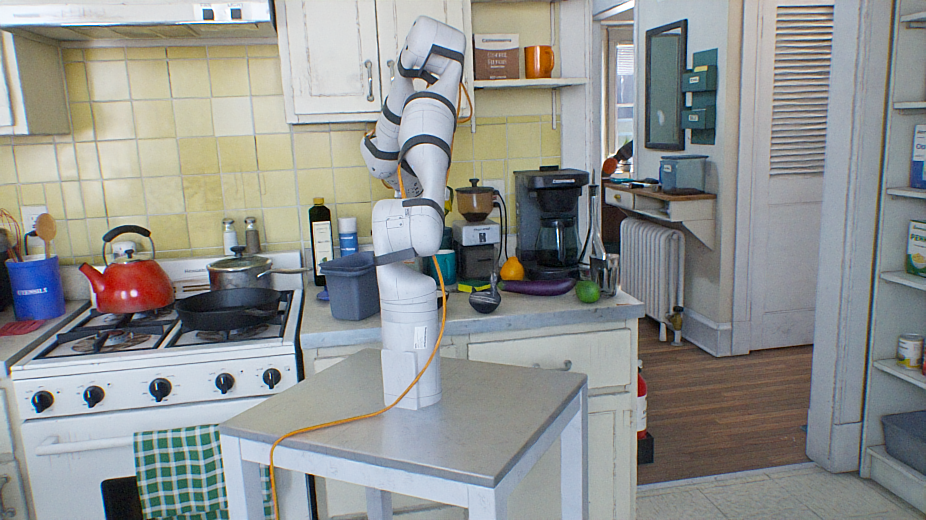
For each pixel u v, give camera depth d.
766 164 3.992
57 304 1.942
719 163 3.987
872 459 2.719
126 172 2.116
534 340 1.823
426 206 1.101
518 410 1.128
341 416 1.133
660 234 4.399
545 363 1.841
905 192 2.426
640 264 4.687
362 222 2.274
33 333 1.793
